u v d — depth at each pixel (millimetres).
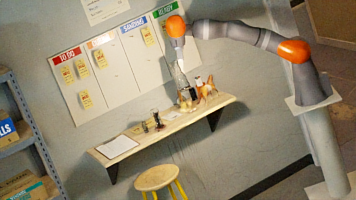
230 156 5830
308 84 5211
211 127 5688
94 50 5220
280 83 5895
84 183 5385
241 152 5864
